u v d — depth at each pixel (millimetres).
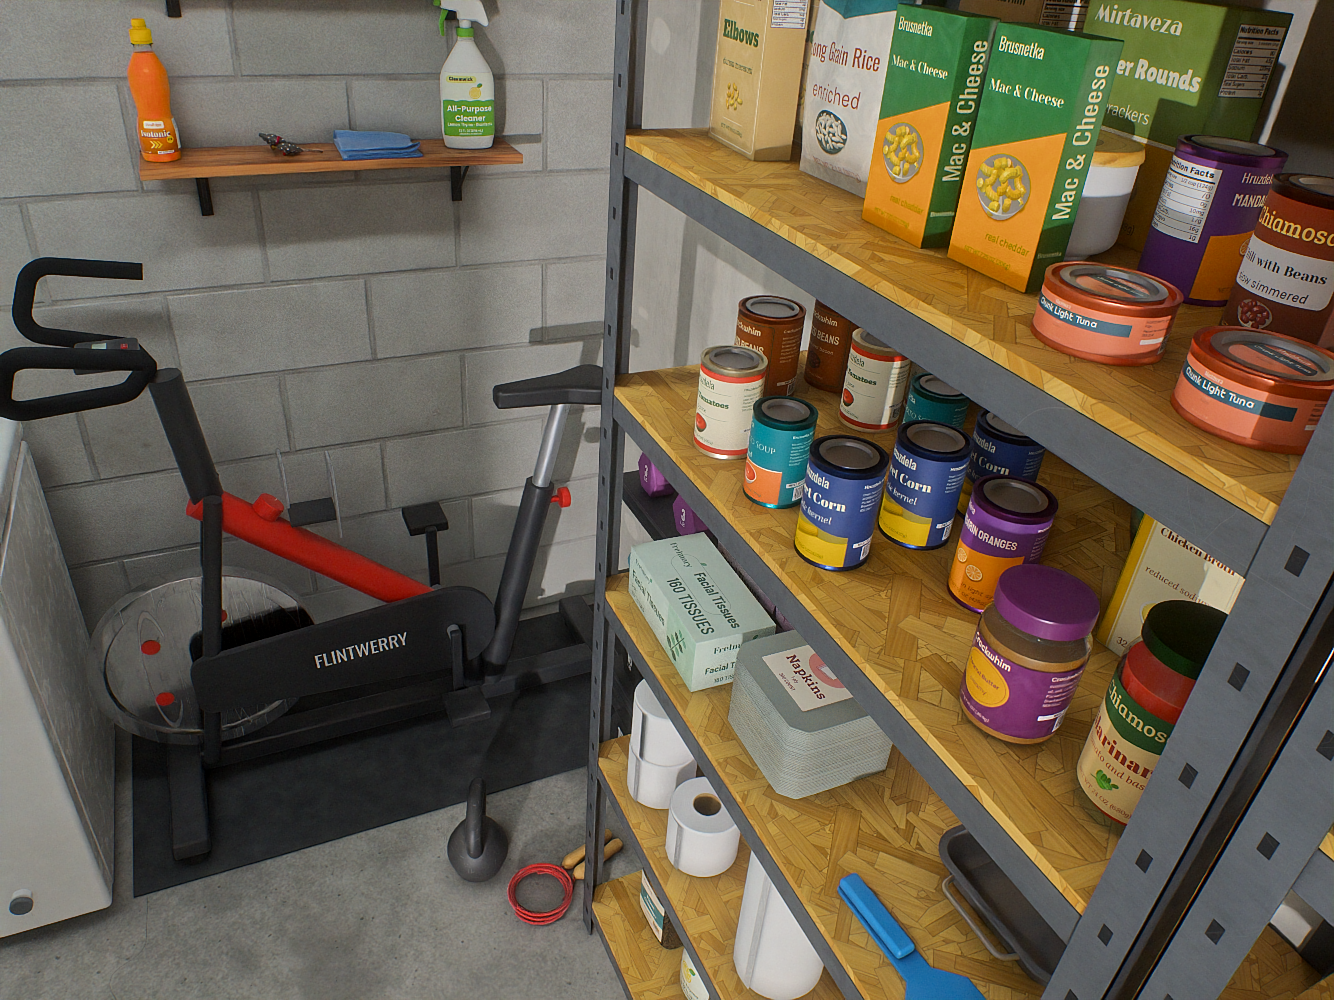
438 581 2268
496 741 2305
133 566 2179
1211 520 506
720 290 1923
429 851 2033
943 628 883
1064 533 1037
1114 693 666
